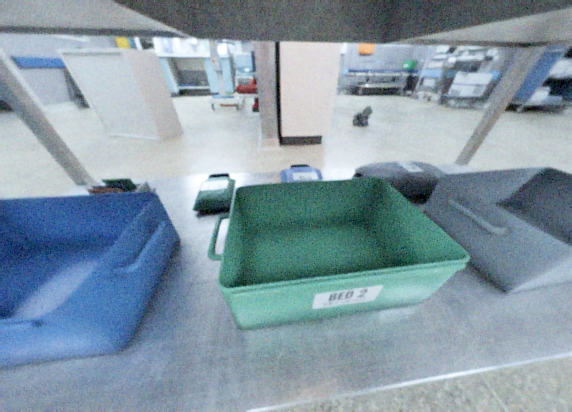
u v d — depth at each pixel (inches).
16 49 107.65
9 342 9.16
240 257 15.92
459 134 90.90
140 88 66.43
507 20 11.58
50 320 8.33
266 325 12.67
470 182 20.85
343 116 122.58
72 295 8.88
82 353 11.06
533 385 18.53
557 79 142.72
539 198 22.45
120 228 18.20
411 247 15.45
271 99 61.77
